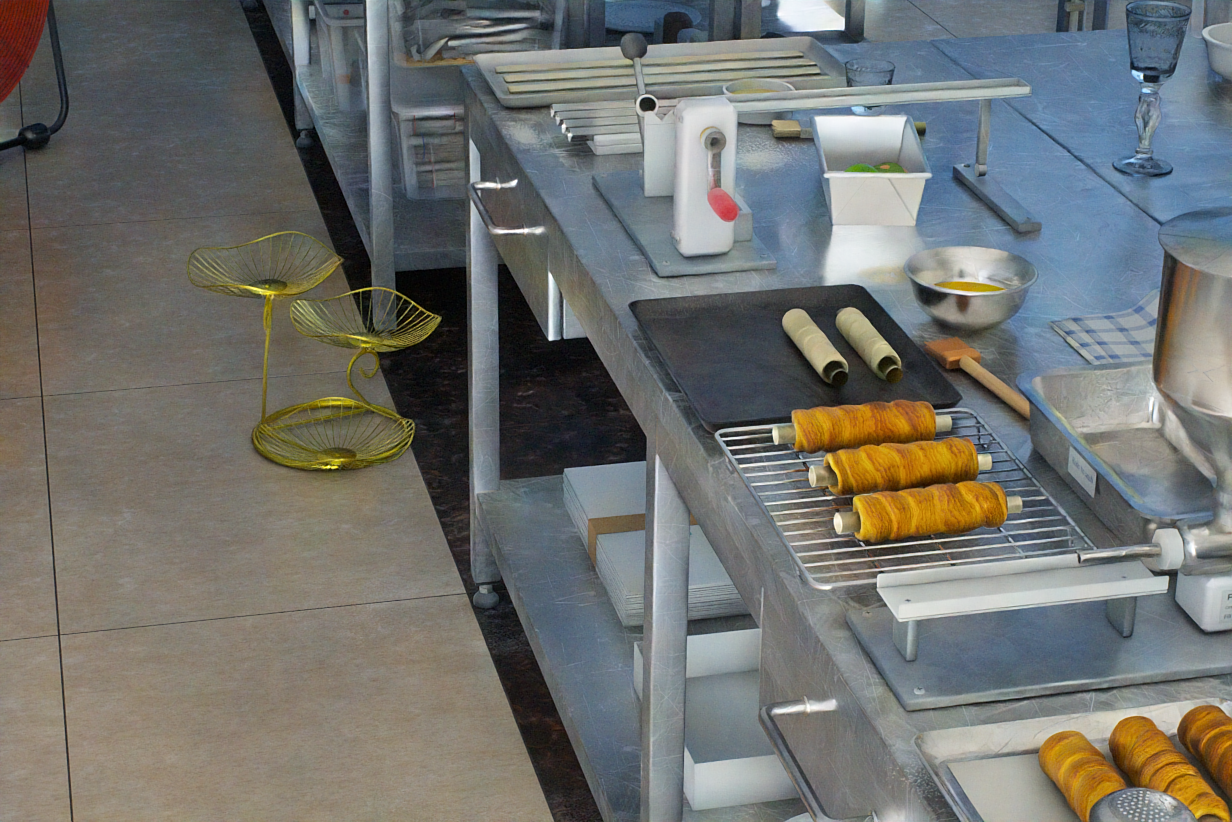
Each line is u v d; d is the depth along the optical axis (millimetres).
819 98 3001
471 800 3367
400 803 3358
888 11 7069
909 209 2941
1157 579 2009
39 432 4424
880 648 2016
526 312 4967
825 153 3127
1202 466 2344
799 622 2102
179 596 3879
